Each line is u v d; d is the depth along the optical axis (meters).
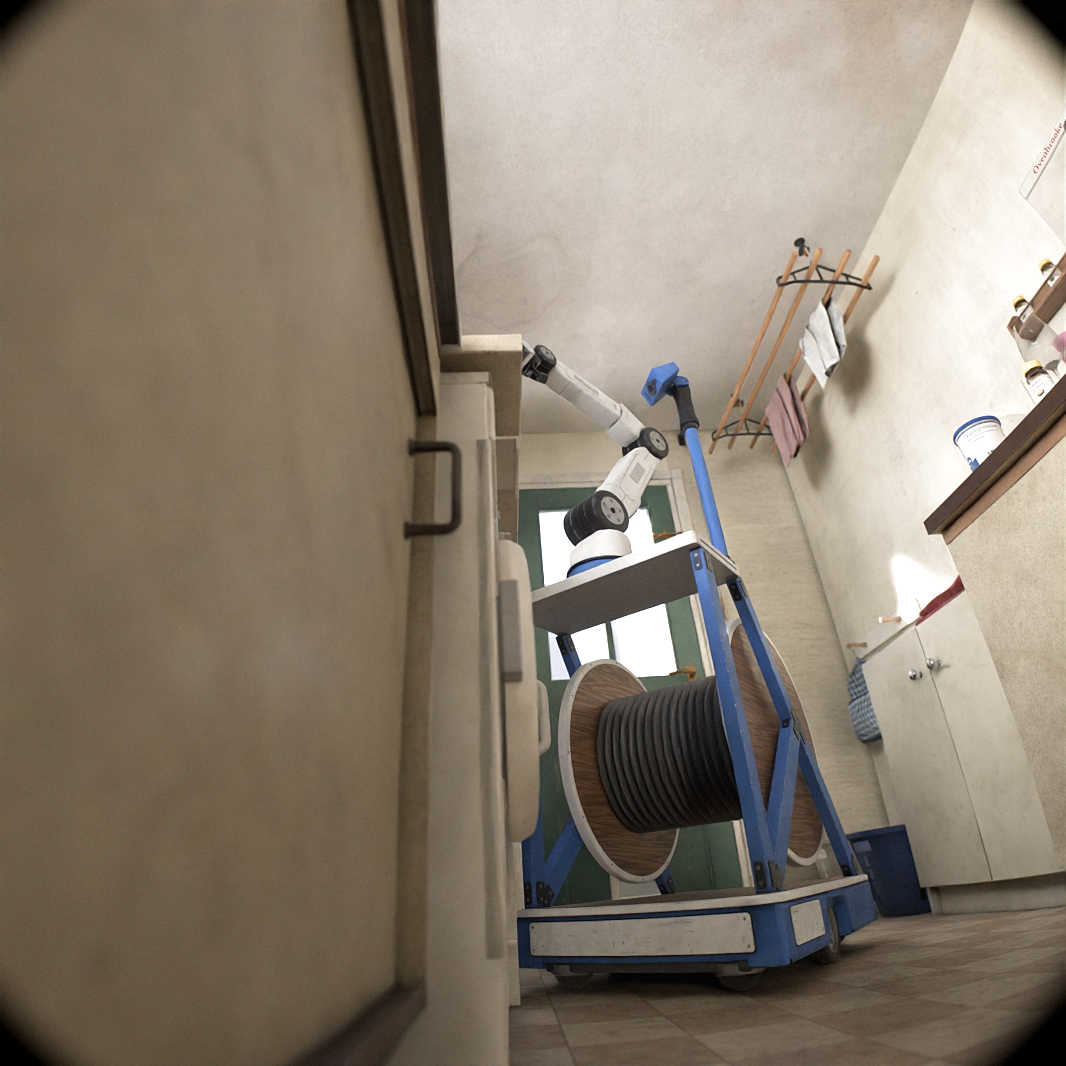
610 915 1.100
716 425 3.462
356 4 0.416
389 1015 0.375
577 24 1.764
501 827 0.594
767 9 1.722
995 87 1.644
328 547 0.358
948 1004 0.639
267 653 0.257
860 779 2.518
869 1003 0.734
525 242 2.432
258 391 0.256
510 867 1.114
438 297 0.855
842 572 2.809
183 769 0.180
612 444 3.413
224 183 0.219
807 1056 0.553
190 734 0.187
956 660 1.567
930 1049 0.488
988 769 1.434
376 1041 0.294
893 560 2.418
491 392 0.889
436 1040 0.498
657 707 1.482
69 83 0.099
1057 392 1.051
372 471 0.494
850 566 2.740
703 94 1.957
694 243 2.465
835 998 0.801
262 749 0.245
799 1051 0.576
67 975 0.116
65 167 0.101
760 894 0.964
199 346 0.202
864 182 2.232
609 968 1.067
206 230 0.206
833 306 2.377
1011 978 0.677
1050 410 1.071
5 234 0.087
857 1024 0.641
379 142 0.510
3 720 0.109
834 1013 0.715
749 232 2.425
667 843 1.623
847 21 1.739
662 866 1.565
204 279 0.205
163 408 0.178
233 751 0.217
